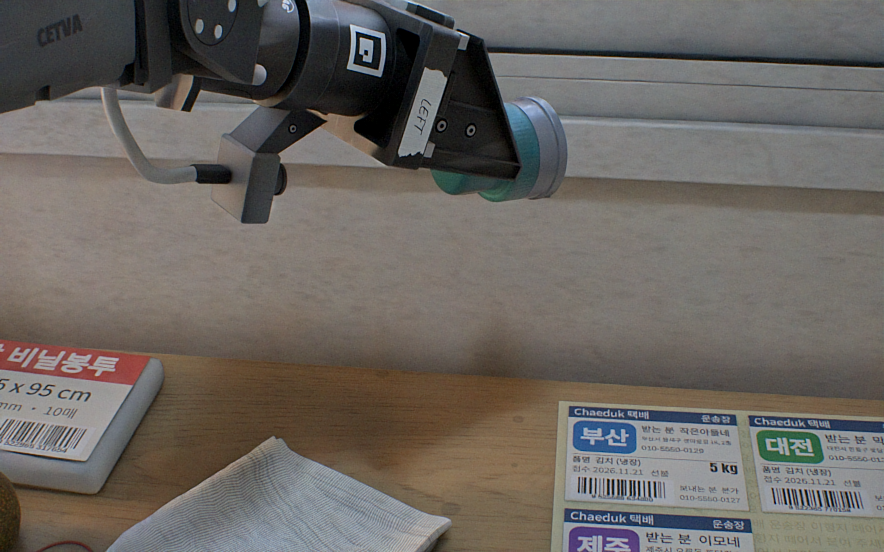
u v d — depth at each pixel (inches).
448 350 35.85
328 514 29.16
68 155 33.54
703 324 34.04
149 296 36.37
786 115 30.21
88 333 37.55
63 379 33.45
